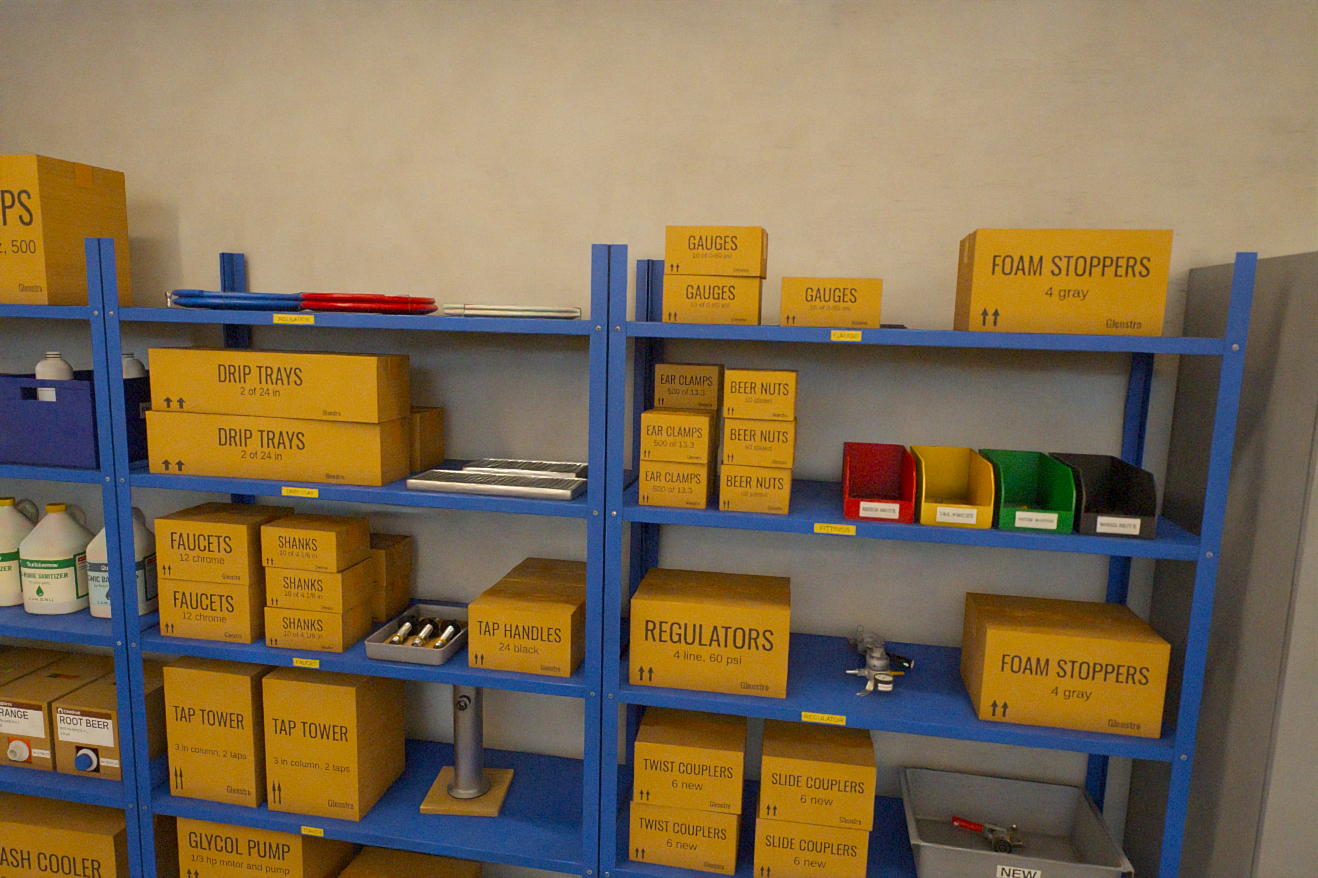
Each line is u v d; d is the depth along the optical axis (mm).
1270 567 1582
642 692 1882
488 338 2330
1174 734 1753
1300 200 1936
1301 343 1521
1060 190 2022
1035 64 1994
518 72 2213
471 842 2037
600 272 1763
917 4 2021
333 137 2328
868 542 2222
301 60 2314
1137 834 2119
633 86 2166
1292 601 1510
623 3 2141
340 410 1952
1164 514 2061
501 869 2558
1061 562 2142
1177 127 1960
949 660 2108
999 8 1991
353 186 2338
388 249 2345
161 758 2375
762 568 2283
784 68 2095
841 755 1897
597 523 1842
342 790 2102
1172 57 1942
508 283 2298
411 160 2298
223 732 2139
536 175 2243
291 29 2307
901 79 2051
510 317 1895
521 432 2351
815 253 2143
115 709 2237
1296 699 1521
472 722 2179
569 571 2247
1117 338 1606
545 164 2234
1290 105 1913
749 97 2119
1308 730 1525
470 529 2420
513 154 2246
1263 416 1635
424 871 2301
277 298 2068
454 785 2226
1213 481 1609
